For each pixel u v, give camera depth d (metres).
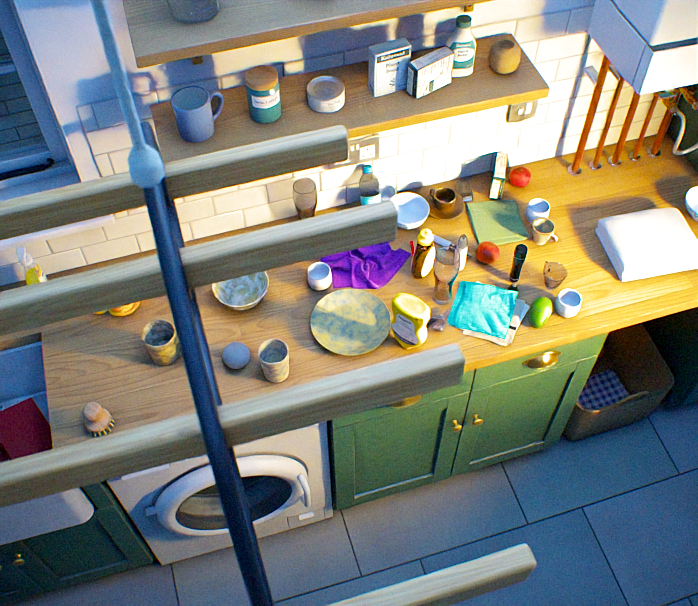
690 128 2.393
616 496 2.773
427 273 2.175
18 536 2.047
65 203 0.638
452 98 1.852
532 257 2.228
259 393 1.990
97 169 1.977
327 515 2.703
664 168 2.426
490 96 1.855
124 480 2.012
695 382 2.716
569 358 2.232
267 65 1.881
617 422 2.830
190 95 1.759
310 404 0.487
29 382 2.244
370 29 1.884
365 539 2.697
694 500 2.754
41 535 2.171
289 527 2.696
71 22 1.642
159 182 0.398
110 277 0.542
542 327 2.093
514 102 1.877
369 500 2.645
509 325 2.086
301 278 2.195
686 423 2.929
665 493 2.772
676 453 2.860
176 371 2.029
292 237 0.562
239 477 0.503
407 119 1.822
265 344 1.967
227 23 1.538
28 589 2.425
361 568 2.640
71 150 1.906
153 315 2.130
